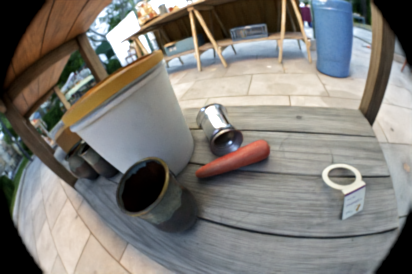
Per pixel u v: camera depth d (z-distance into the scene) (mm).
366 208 136
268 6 1310
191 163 346
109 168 356
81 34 369
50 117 4328
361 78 776
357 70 873
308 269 123
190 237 218
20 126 212
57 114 4709
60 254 421
